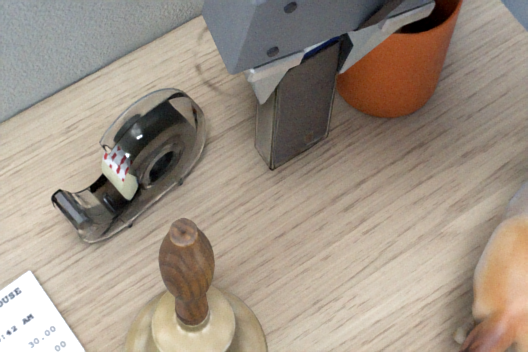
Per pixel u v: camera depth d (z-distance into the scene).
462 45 0.694
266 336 0.601
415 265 0.623
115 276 0.615
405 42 0.597
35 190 0.638
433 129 0.665
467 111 0.671
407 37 0.593
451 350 0.600
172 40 0.690
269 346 0.598
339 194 0.643
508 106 0.674
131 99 0.669
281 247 0.626
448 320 0.608
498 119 0.669
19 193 0.637
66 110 0.664
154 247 0.624
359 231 0.632
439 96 0.676
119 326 0.601
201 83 0.676
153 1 0.662
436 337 0.603
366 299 0.612
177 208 0.635
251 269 0.619
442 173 0.651
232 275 0.617
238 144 0.656
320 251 0.625
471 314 0.610
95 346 0.595
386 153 0.656
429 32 0.594
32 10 0.600
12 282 0.608
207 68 0.681
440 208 0.640
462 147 0.660
